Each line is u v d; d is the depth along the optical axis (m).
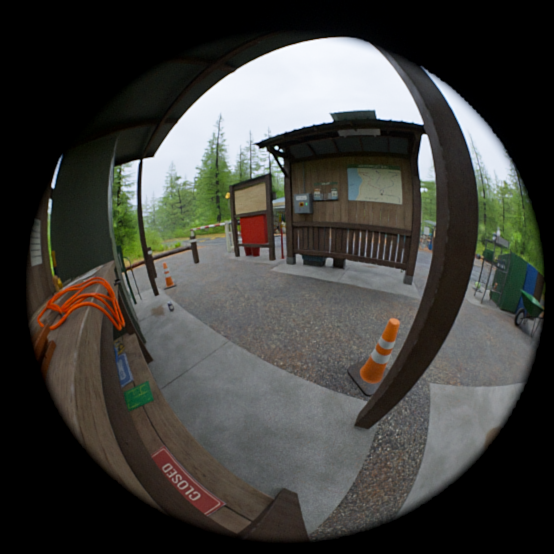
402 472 0.193
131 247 7.320
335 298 1.880
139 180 1.324
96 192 0.406
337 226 2.514
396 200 1.824
